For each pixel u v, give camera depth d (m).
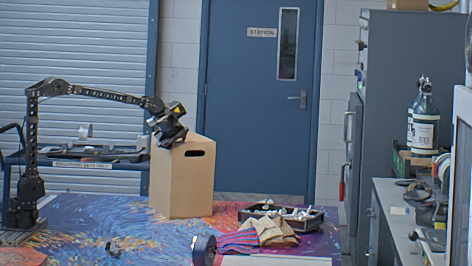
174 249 3.162
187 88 6.908
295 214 3.554
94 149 4.948
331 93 6.879
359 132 5.336
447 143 5.232
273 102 6.911
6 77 6.895
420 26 5.236
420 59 5.236
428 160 4.725
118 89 6.871
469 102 2.411
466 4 5.381
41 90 3.247
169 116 3.521
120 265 2.952
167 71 6.912
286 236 3.276
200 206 3.631
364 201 5.245
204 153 3.760
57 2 6.903
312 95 6.901
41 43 6.903
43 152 4.791
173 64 6.911
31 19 6.914
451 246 2.586
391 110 5.241
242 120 6.918
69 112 6.872
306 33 6.905
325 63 6.880
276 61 6.911
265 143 6.913
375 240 4.085
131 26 6.878
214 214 3.693
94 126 6.867
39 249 3.094
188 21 6.908
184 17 6.908
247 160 6.917
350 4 6.875
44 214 3.577
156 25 6.822
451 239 2.586
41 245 3.144
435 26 5.234
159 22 6.914
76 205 3.748
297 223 3.455
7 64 6.900
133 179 6.844
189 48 6.908
